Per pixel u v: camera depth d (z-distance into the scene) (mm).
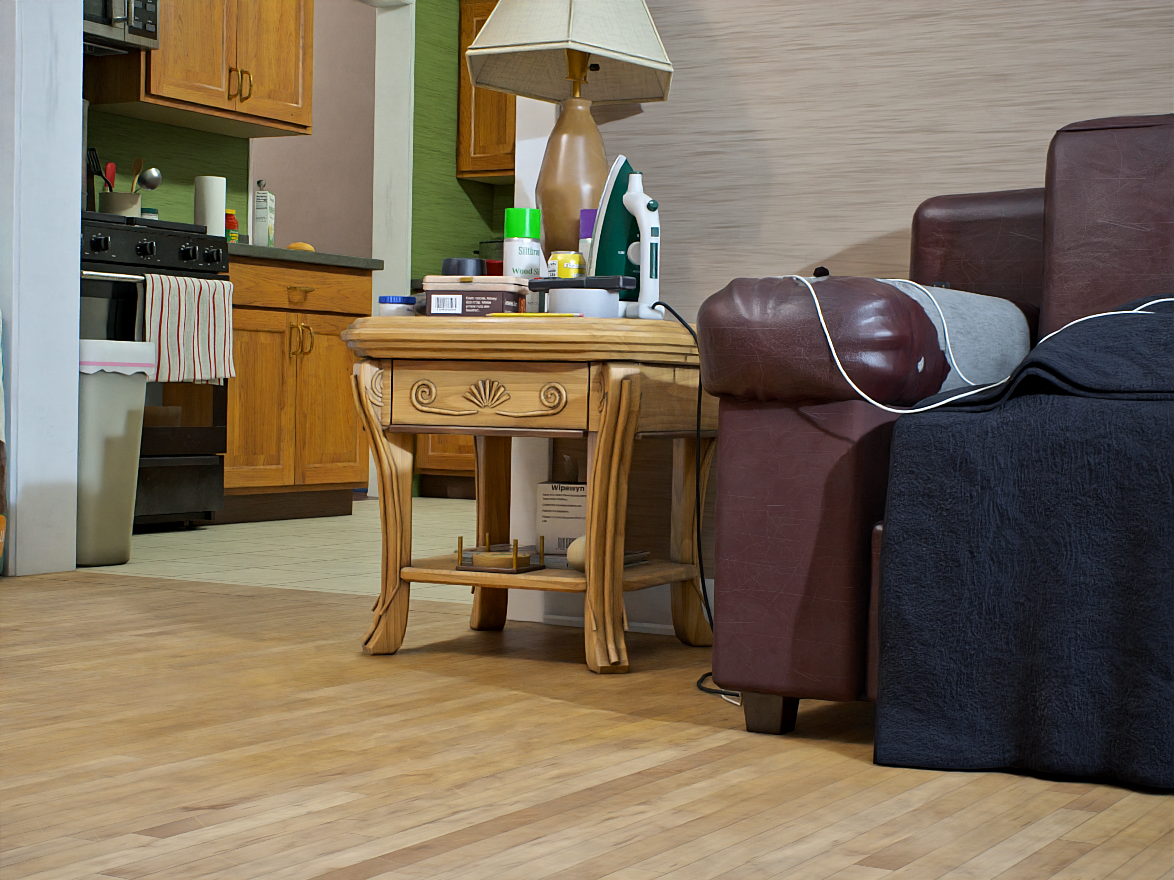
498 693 3035
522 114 3974
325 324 6881
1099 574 2421
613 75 3819
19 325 4687
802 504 2650
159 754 2484
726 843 2055
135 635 3645
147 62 6509
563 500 3519
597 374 3261
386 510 3452
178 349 5992
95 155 6553
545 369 3297
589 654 3294
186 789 2273
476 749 2560
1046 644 2436
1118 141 3019
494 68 3788
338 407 6960
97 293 5805
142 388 5062
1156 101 3373
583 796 2277
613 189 3460
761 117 3735
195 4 6680
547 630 3845
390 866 1927
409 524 3450
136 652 3416
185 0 6637
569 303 3279
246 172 7439
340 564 5181
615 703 2961
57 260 4785
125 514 5044
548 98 3860
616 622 3300
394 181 8365
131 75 6510
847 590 2624
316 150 9395
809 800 2282
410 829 2089
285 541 5908
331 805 2201
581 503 3513
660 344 3248
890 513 2535
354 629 3799
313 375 6837
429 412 3385
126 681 3084
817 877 1919
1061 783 2418
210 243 6241
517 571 3354
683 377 3451
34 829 2058
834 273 3665
